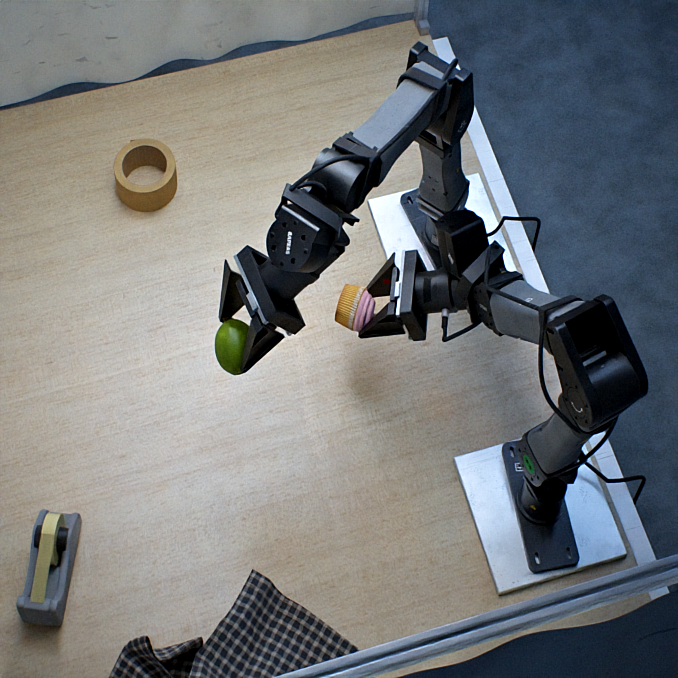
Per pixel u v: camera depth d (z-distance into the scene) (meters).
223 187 2.190
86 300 2.075
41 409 1.979
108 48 2.230
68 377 2.007
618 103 3.492
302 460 1.949
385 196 2.177
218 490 1.922
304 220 1.530
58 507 1.902
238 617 1.793
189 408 1.986
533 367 2.037
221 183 2.194
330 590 1.852
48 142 2.227
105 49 2.231
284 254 1.540
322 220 1.549
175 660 1.794
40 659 1.793
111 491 1.917
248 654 1.794
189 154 2.222
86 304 2.072
